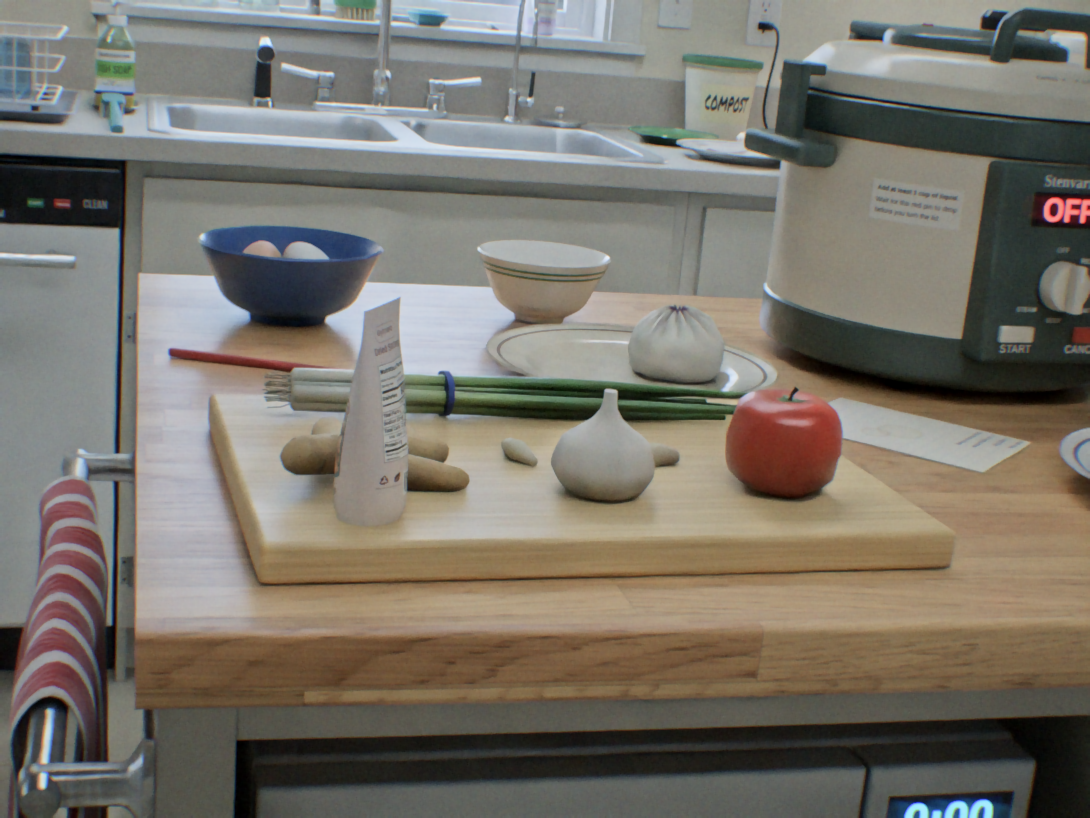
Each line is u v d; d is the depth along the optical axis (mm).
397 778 894
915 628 815
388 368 805
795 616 811
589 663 776
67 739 2504
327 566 792
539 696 775
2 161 2406
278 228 1393
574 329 1315
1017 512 1011
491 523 838
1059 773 1070
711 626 790
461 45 3110
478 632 759
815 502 921
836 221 1280
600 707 836
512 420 1028
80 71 2955
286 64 2950
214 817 802
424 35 3073
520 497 883
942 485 1053
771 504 910
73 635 956
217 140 2449
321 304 1294
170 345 1222
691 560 849
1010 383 1262
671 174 2629
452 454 947
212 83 3016
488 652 762
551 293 1375
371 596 787
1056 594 875
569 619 782
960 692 886
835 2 3274
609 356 1290
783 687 805
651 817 931
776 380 1201
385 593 792
